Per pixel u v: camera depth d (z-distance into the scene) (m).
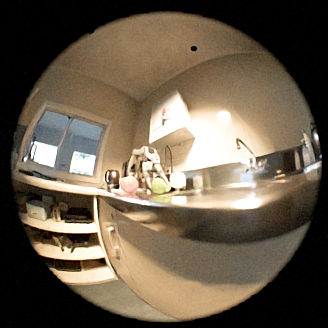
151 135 0.808
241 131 0.469
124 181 0.329
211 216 0.060
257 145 0.383
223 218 0.053
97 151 1.044
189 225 0.070
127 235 0.176
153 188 0.307
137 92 1.512
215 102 0.621
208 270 0.051
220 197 0.121
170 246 0.097
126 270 0.177
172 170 0.802
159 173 0.342
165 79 1.241
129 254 0.165
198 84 0.768
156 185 0.304
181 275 0.067
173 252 0.091
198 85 0.766
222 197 0.118
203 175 0.624
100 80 0.886
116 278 0.242
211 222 0.059
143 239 0.135
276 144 0.267
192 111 0.783
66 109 0.518
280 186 0.052
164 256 0.097
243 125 0.454
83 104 0.743
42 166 0.311
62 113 0.500
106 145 1.096
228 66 0.453
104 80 0.943
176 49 0.553
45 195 0.240
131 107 1.552
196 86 0.785
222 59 0.481
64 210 0.413
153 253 0.113
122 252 0.196
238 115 0.478
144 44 0.412
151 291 0.078
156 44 0.442
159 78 1.216
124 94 1.413
